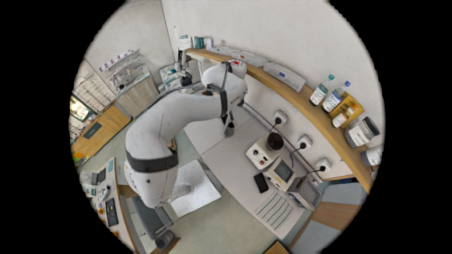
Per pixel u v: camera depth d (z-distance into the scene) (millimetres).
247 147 632
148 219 329
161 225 382
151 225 303
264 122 712
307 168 491
